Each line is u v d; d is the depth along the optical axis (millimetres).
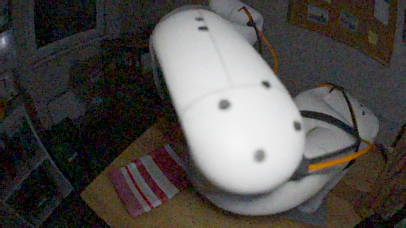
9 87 371
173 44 119
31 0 407
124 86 1764
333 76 932
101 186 373
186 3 1122
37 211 474
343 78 897
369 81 781
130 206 327
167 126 537
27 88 675
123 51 1410
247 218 349
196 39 118
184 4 1132
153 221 323
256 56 124
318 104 225
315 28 828
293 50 993
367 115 198
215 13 155
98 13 1152
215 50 113
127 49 1592
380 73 696
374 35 599
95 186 367
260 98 96
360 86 842
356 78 838
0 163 257
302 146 92
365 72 775
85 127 1422
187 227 322
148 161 470
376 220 87
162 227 313
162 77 168
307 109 230
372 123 186
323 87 275
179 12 146
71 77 1125
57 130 907
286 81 1124
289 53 1017
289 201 148
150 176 428
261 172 80
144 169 446
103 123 1666
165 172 445
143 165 456
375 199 251
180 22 132
